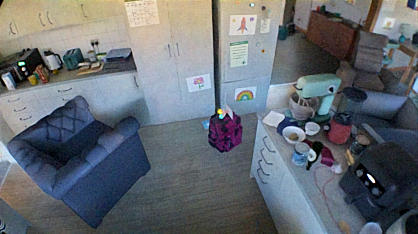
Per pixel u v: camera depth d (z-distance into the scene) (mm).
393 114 2120
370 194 896
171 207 2020
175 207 2019
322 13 4489
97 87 2379
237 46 2322
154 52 2246
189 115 2995
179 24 2113
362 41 2908
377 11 3063
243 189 2145
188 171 2340
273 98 3370
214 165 2391
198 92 2697
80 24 2400
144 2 1906
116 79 2370
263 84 2739
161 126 2942
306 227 1180
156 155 2536
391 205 840
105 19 2438
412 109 1939
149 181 2255
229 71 2508
